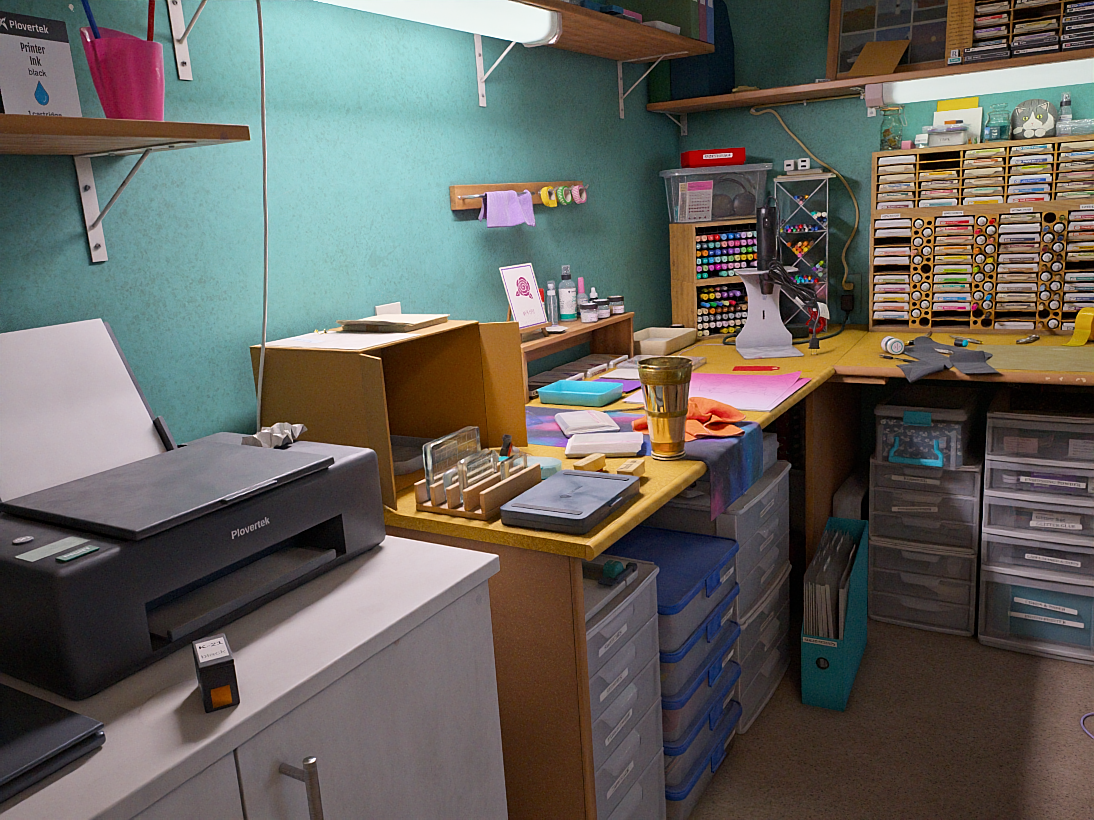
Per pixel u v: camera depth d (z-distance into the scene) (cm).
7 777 70.1
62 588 80.9
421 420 166.7
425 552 114.8
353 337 144.0
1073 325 231.0
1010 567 226.0
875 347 232.6
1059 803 174.0
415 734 102.3
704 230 257.3
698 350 245.0
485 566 110.0
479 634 112.0
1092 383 186.5
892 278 250.8
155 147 113.0
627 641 147.8
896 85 230.1
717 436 157.7
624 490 127.2
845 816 173.8
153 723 79.9
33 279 117.1
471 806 112.8
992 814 172.1
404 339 139.1
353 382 132.4
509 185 205.3
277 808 85.1
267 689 84.2
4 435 106.4
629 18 208.6
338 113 161.0
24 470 106.5
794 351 231.7
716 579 175.3
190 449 115.7
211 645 83.7
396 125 174.1
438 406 163.8
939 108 247.5
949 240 241.2
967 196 236.7
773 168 274.3
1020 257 234.0
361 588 105.2
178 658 91.4
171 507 92.7
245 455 111.0
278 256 151.3
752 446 162.4
